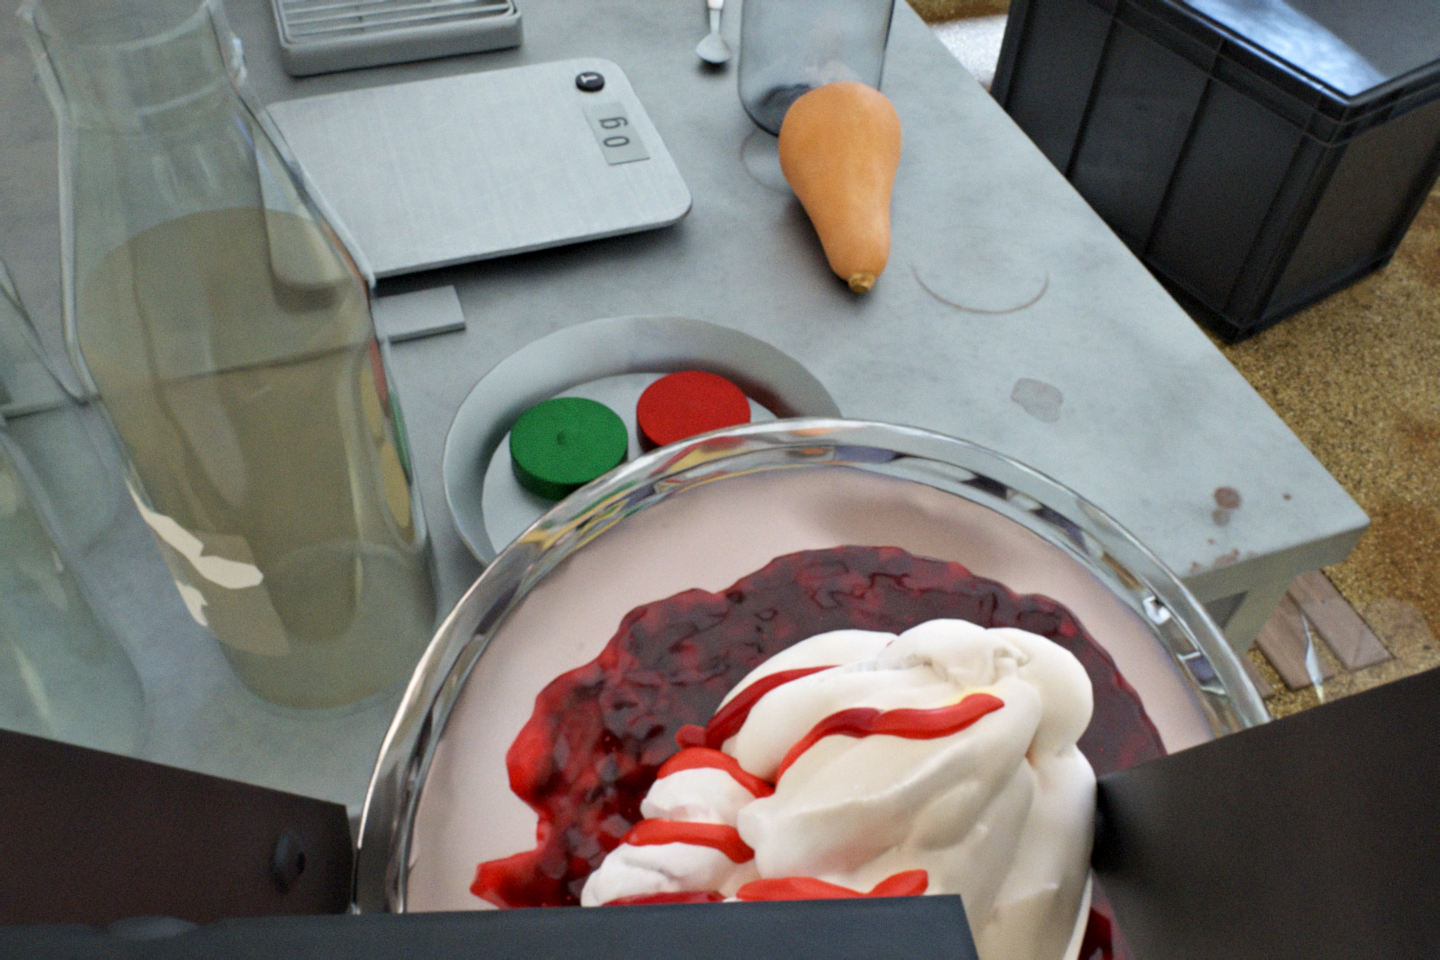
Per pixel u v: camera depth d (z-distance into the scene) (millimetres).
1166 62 1745
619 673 153
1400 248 2026
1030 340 608
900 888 119
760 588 157
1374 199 1796
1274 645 1479
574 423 535
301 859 122
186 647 469
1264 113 1643
